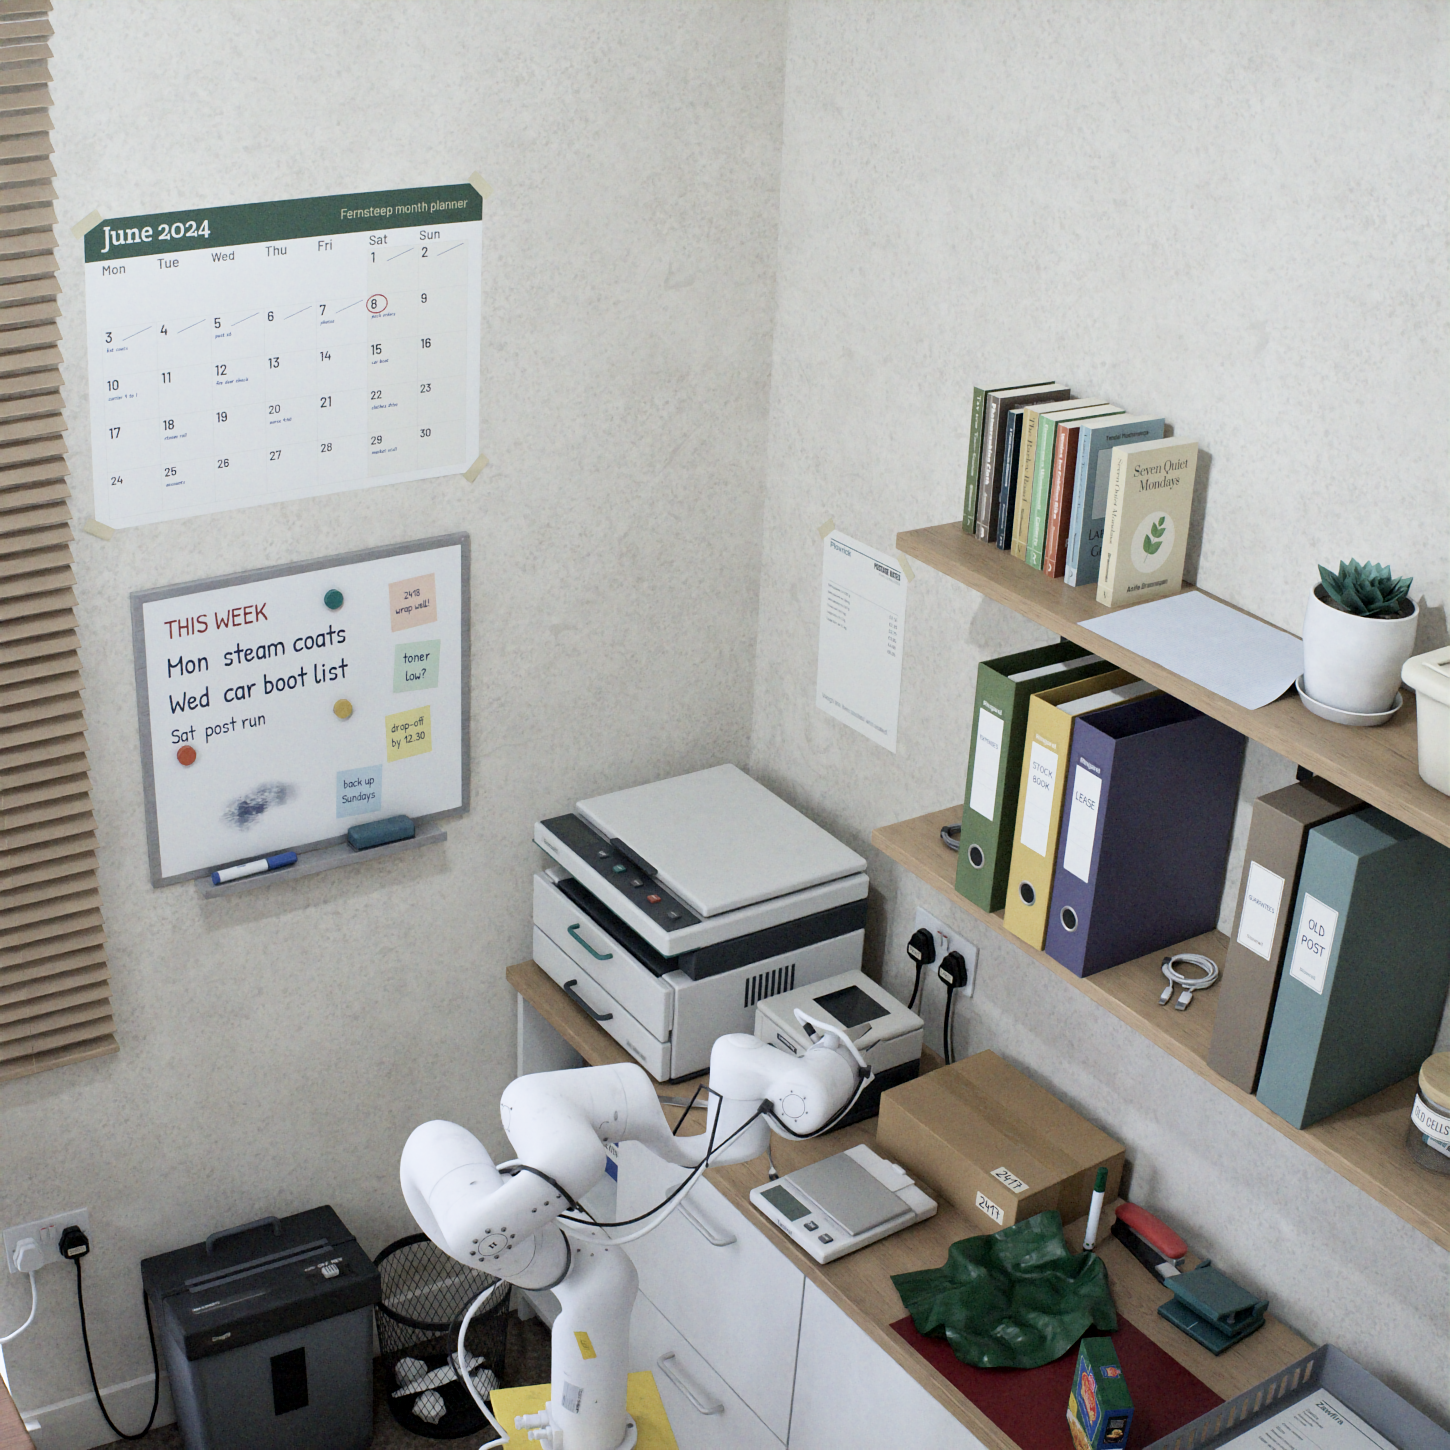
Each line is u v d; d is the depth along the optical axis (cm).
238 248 271.4
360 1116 335.5
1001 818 258.1
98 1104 307.3
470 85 280.8
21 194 249.2
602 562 322.1
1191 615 244.1
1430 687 197.2
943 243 283.8
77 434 268.6
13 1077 291.7
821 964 314.6
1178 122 240.4
